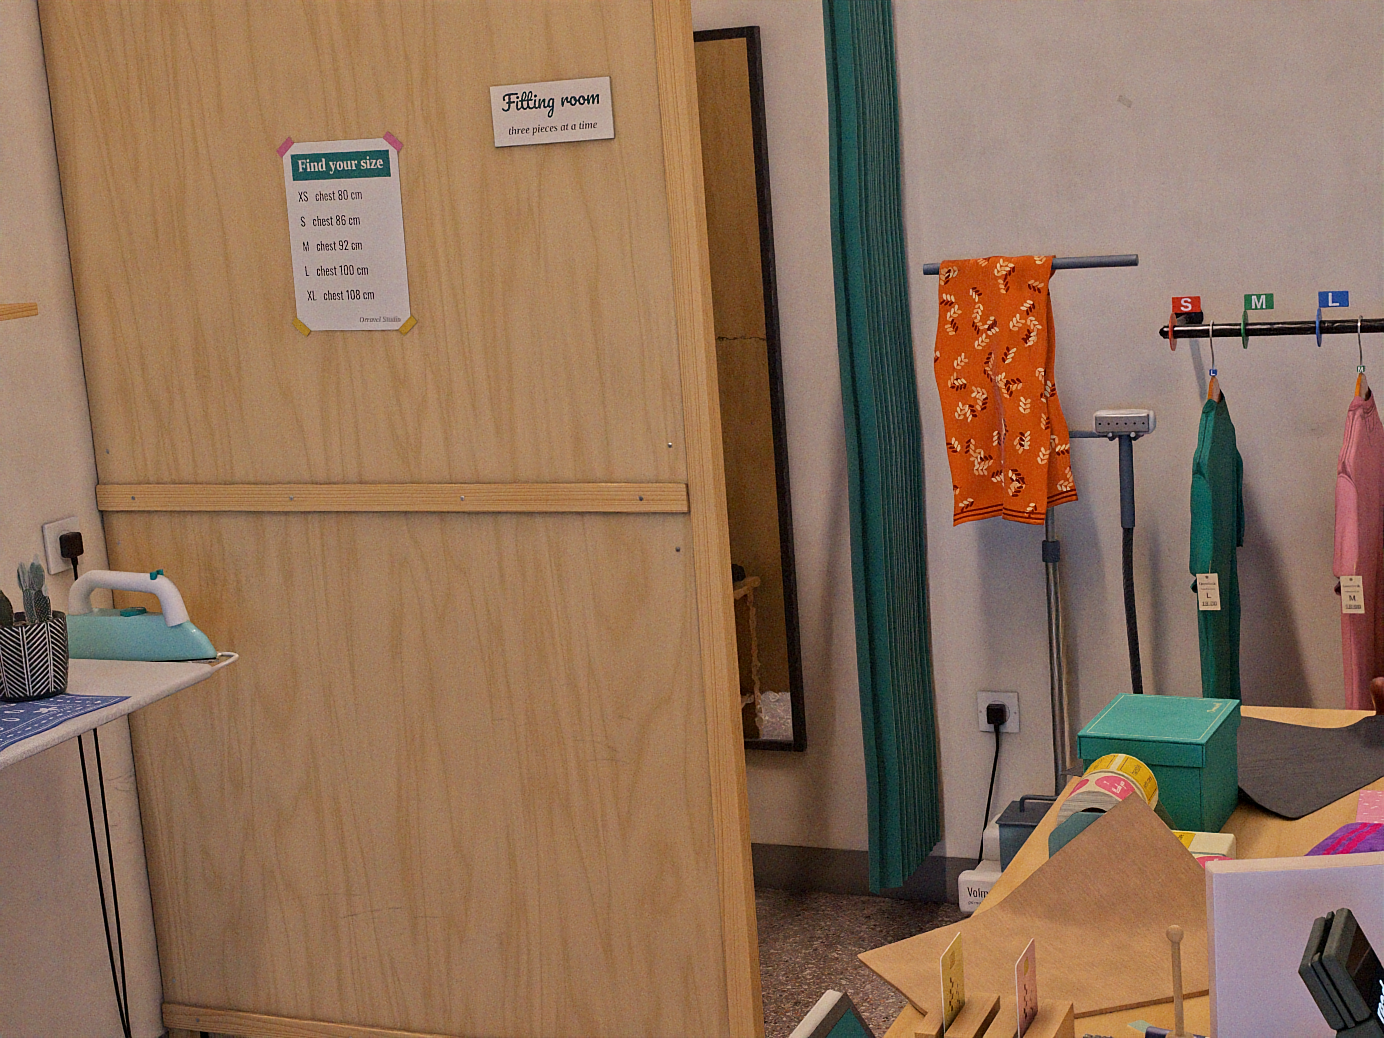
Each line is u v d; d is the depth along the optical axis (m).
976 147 4.033
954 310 3.909
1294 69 3.777
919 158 4.081
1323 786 2.115
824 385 4.251
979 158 4.035
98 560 3.583
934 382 4.159
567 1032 3.421
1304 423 3.893
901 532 4.055
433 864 3.461
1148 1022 1.607
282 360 3.383
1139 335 3.981
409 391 3.301
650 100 3.044
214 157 3.358
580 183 3.114
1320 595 3.943
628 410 3.156
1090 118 3.937
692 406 3.109
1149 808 1.759
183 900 3.687
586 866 3.344
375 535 3.379
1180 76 3.858
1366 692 3.608
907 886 4.394
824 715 4.396
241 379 3.421
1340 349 3.841
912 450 4.124
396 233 3.252
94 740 3.547
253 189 3.341
